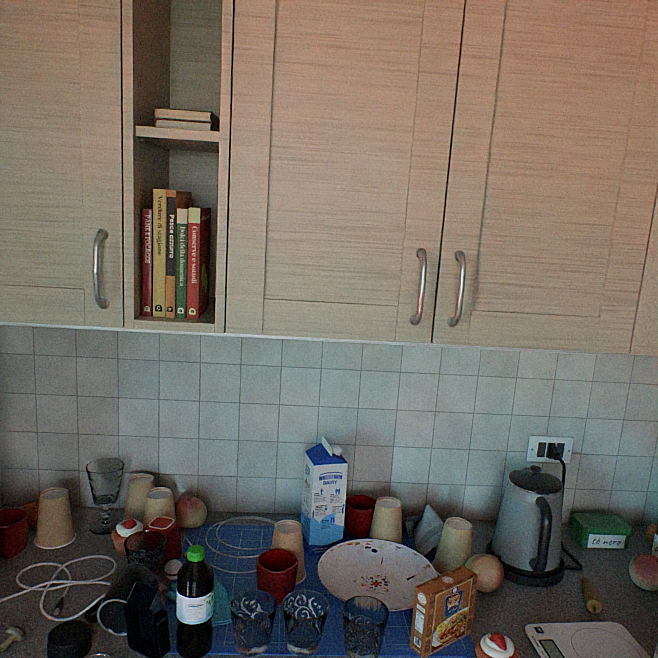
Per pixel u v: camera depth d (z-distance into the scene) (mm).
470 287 1180
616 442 1626
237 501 1607
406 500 1631
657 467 1648
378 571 1370
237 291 1159
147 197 1216
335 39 1081
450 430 1595
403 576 1353
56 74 1070
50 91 1076
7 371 1503
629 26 1101
